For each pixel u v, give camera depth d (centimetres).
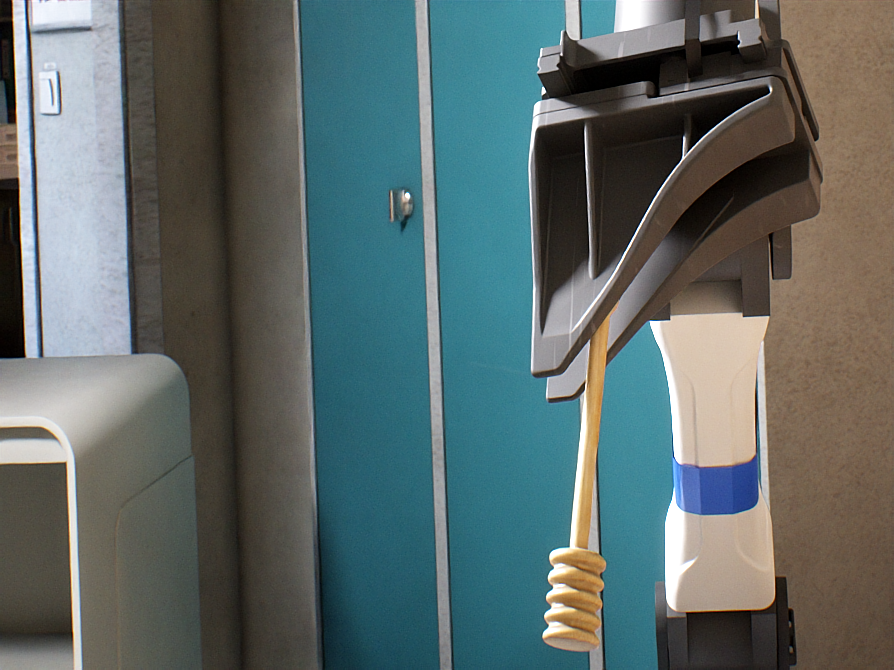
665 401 232.8
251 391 389.3
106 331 383.4
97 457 210.9
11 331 891.1
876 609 235.9
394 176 269.0
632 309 70.6
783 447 223.5
